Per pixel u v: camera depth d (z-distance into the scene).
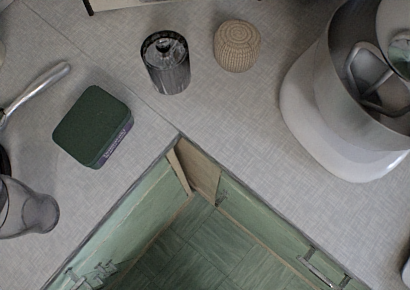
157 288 1.268
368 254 0.437
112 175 0.482
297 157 0.480
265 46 0.533
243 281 1.266
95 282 0.867
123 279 1.281
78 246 0.454
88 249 0.561
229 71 0.508
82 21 0.562
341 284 0.504
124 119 0.454
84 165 0.449
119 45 0.542
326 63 0.324
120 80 0.524
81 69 0.533
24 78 0.534
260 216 0.708
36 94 0.508
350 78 0.417
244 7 0.557
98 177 0.481
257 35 0.457
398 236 0.441
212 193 1.042
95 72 0.530
